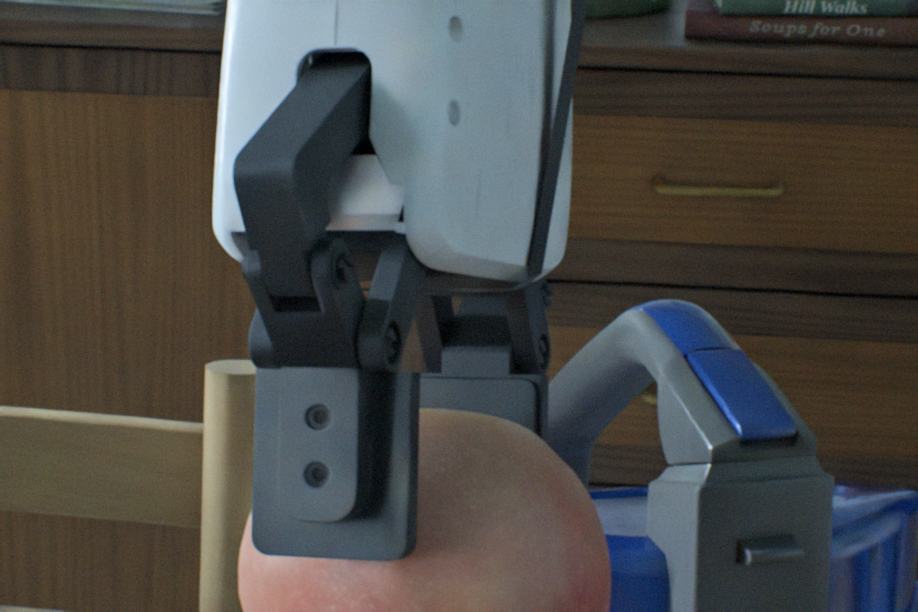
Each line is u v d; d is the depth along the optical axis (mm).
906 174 2095
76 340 2225
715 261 2141
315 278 433
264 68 461
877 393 2168
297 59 459
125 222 2179
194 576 2299
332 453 449
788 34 2092
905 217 2108
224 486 1149
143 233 2181
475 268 486
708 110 2093
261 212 428
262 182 425
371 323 447
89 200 2175
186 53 2120
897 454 2187
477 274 492
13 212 2186
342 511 448
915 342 2150
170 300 2202
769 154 2100
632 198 2126
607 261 2150
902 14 2080
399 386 453
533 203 506
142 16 2149
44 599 2323
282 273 435
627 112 2100
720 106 2090
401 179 452
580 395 679
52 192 2176
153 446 1168
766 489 578
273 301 442
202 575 1168
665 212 2127
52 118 2151
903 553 640
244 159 426
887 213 2109
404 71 453
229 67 465
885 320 2145
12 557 2311
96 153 2159
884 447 2186
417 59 453
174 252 2185
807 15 2080
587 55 2080
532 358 541
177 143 2148
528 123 496
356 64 459
